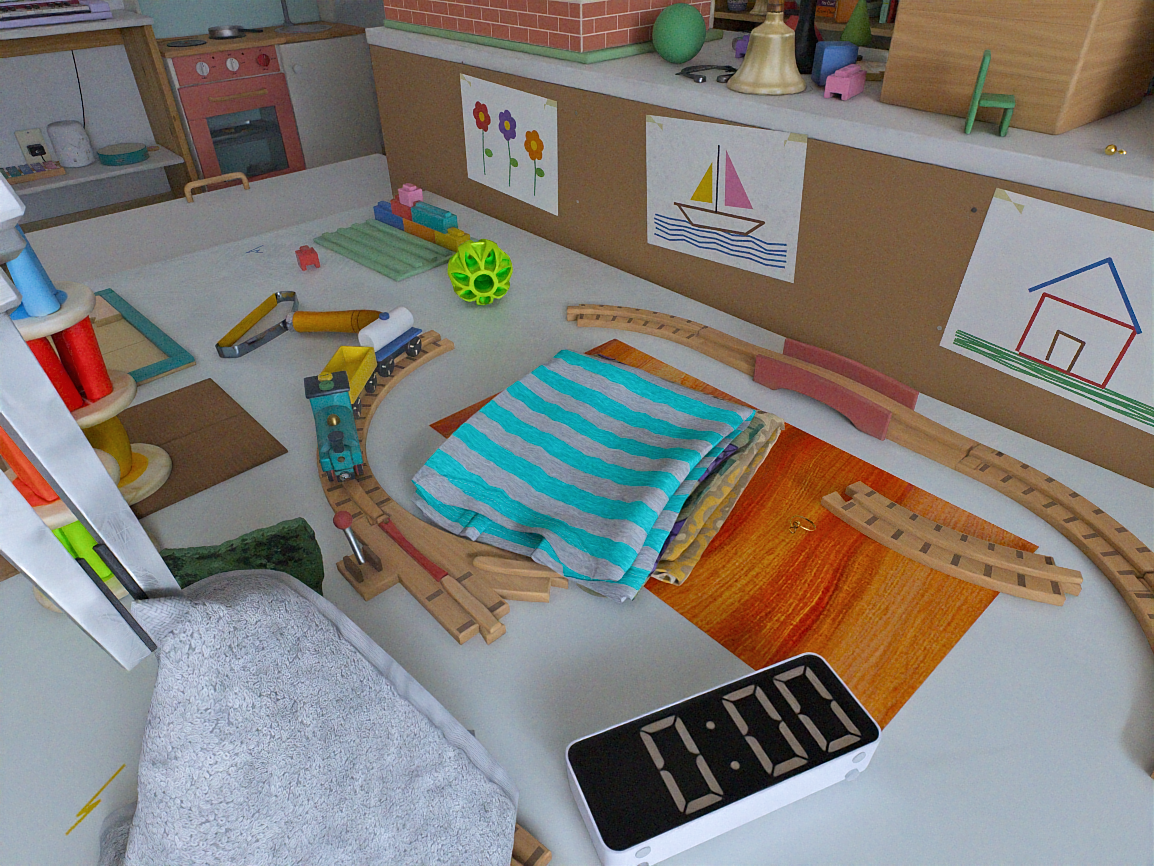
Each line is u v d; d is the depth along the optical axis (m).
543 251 1.015
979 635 0.484
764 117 0.742
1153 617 0.482
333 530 0.574
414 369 0.764
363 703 0.280
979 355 0.678
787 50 0.762
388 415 0.700
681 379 0.742
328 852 0.258
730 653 0.476
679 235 0.887
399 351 0.755
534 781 0.409
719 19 2.588
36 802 0.404
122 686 0.463
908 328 0.719
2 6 2.205
